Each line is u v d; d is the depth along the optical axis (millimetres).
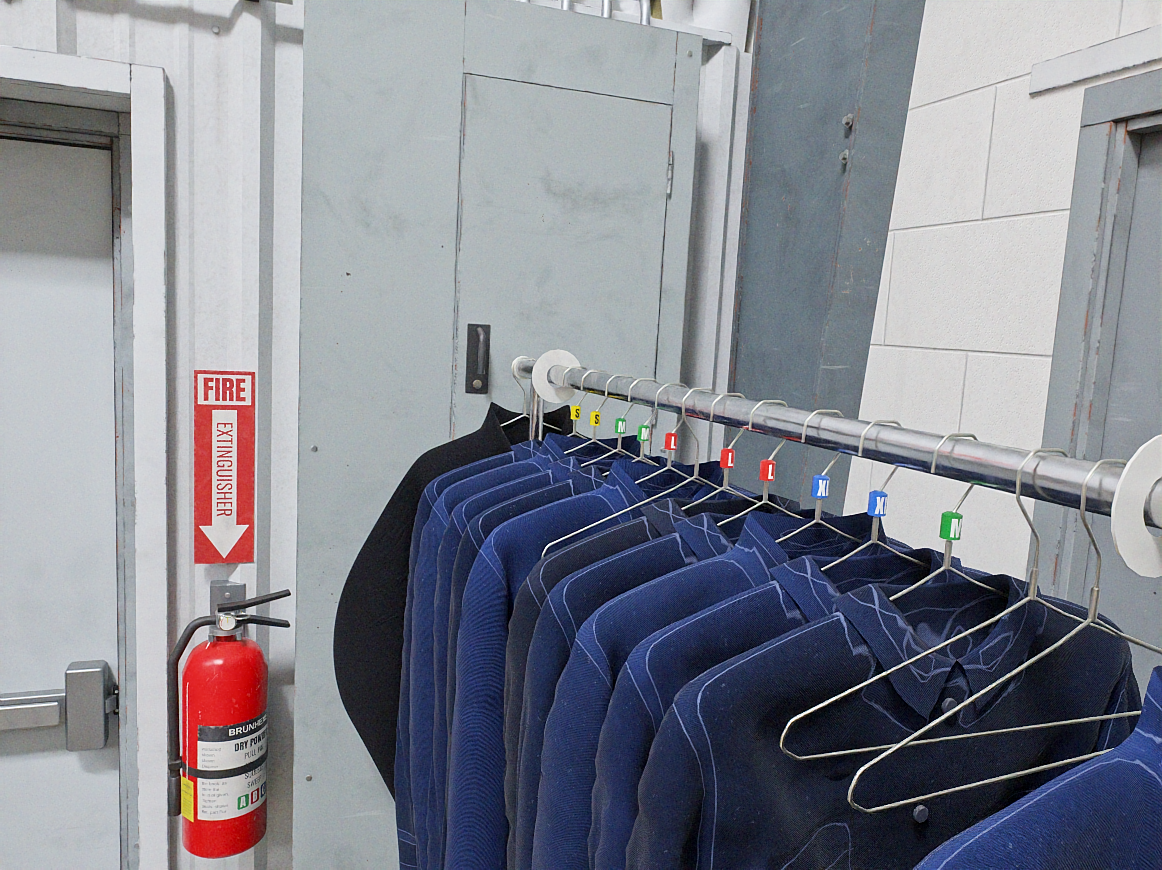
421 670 1202
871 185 1536
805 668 604
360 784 1623
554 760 724
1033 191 1275
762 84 1803
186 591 1610
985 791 697
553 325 1624
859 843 690
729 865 614
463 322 1564
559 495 1078
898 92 1510
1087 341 1182
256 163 1531
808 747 639
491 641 979
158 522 1552
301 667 1556
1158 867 429
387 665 1475
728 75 1813
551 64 1563
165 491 1549
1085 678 724
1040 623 696
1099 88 1161
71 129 1571
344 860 1632
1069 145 1219
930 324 1470
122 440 1687
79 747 1724
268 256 1575
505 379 1606
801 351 1664
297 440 1645
